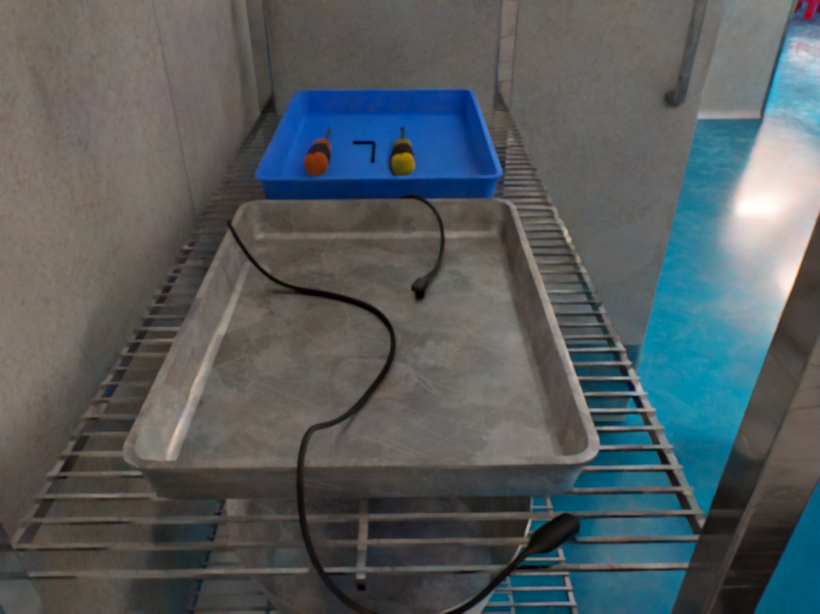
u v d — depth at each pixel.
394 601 0.758
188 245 0.761
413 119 1.132
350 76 1.367
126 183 0.664
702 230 2.908
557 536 0.402
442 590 0.770
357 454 0.473
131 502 0.669
